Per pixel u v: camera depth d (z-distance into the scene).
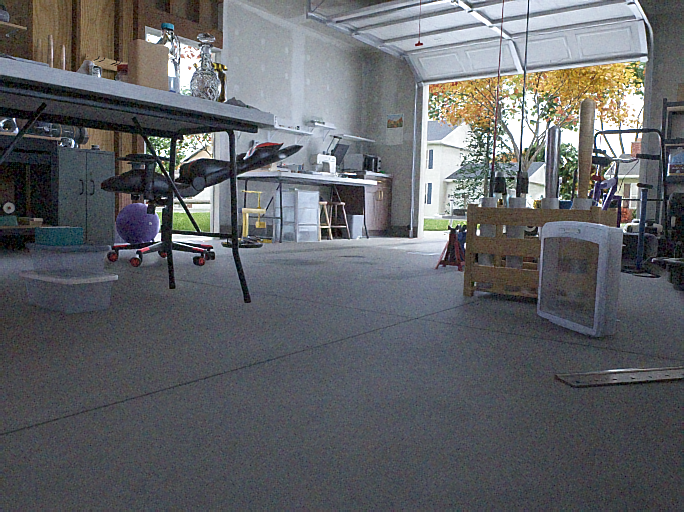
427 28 6.116
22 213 4.371
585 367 1.381
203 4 5.793
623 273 3.697
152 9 5.221
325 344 1.549
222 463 0.814
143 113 1.755
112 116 2.006
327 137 7.472
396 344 1.573
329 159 6.814
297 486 0.753
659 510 0.706
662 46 5.742
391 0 5.918
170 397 1.086
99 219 4.508
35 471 0.765
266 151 3.578
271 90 6.568
